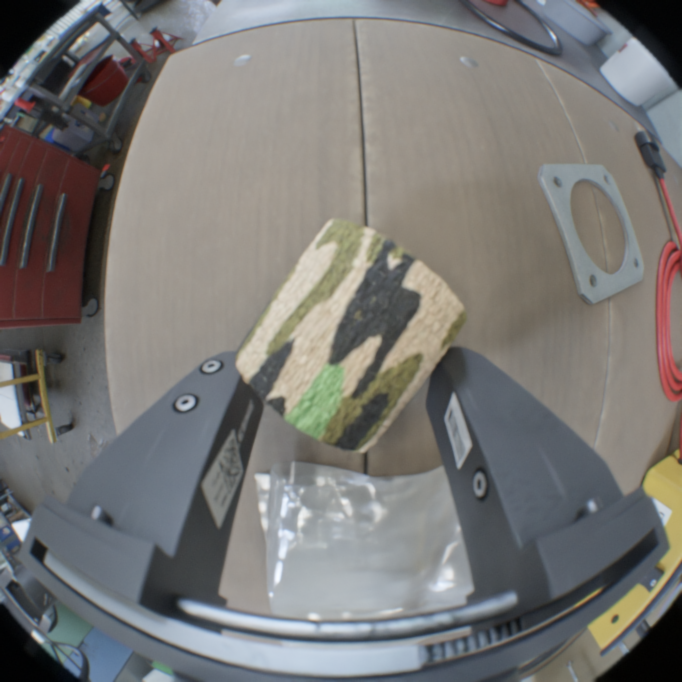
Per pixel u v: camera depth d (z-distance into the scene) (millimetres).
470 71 109
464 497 65
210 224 122
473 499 59
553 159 111
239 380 85
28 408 1129
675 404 114
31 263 583
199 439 63
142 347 128
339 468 127
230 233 122
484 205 116
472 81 110
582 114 105
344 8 125
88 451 1104
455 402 77
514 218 116
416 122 114
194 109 118
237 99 117
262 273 123
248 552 133
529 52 119
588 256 110
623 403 118
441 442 88
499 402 72
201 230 122
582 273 110
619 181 107
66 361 1076
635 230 109
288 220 121
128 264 125
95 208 1017
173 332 126
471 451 64
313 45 112
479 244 118
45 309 688
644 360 115
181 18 896
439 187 117
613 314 115
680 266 98
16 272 512
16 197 403
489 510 51
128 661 393
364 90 114
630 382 117
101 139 831
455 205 117
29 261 571
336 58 113
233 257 123
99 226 1021
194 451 60
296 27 111
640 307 113
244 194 121
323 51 112
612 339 116
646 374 115
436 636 135
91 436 1094
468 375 83
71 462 1123
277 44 113
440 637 134
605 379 120
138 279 125
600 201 111
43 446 1139
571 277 116
